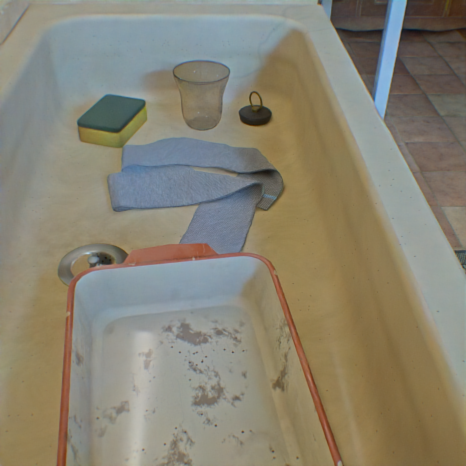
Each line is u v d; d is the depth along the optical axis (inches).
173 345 20.73
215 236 25.75
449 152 91.25
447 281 16.46
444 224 76.58
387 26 67.53
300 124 32.12
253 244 25.55
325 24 32.99
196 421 18.34
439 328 15.08
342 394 19.41
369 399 18.72
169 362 20.14
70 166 30.20
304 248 25.35
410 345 16.07
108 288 21.52
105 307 21.74
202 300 22.32
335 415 18.81
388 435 17.35
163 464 17.18
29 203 26.74
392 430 17.17
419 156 90.11
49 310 22.24
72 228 26.20
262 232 26.22
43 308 22.31
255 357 20.38
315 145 28.53
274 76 35.66
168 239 25.74
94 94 35.79
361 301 20.55
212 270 21.95
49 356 20.52
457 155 90.57
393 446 17.01
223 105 35.98
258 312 21.83
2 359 20.32
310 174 28.76
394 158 21.65
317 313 22.33
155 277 21.66
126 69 35.37
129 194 27.73
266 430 18.13
